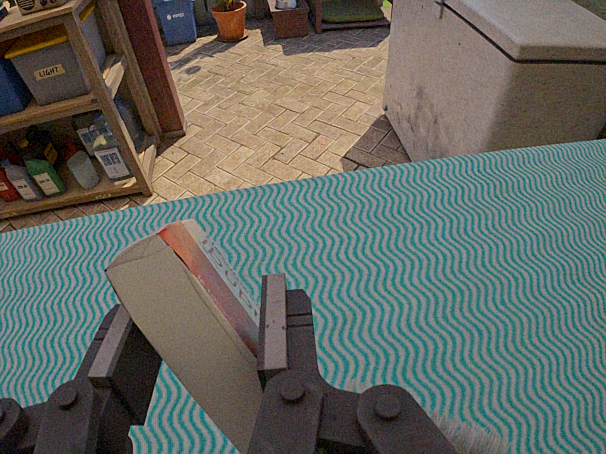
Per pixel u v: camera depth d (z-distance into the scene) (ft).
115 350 0.281
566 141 3.732
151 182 5.889
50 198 5.381
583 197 1.561
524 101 3.214
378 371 1.137
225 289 0.371
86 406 0.231
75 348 1.211
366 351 1.181
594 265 1.327
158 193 5.717
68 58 3.855
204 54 8.819
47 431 0.212
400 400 0.223
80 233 1.551
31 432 0.226
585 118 3.487
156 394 1.111
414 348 1.177
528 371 1.095
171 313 0.299
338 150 6.143
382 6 10.489
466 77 3.685
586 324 1.175
